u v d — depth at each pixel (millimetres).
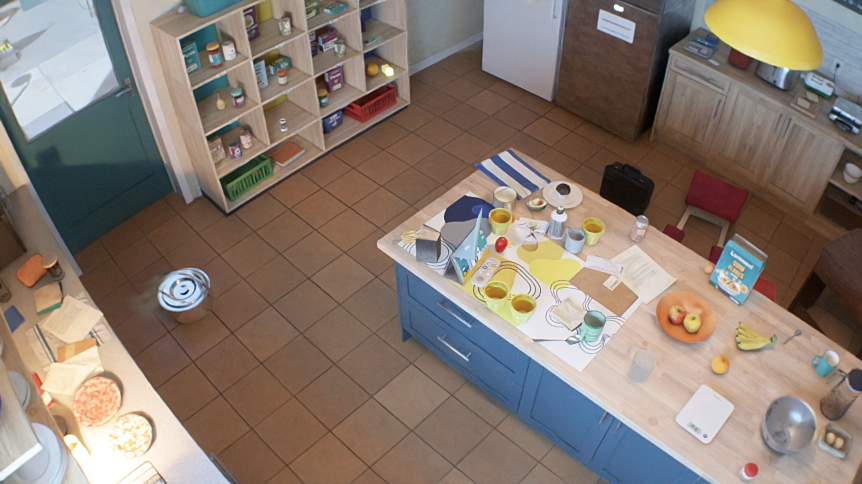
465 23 5572
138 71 3513
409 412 3159
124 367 2294
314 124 4398
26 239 2820
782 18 1401
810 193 3813
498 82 5305
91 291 3733
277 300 3682
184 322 3514
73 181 3673
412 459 2970
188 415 3126
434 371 3331
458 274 2539
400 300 3175
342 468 2936
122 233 4107
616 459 2539
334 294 3710
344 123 4764
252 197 4279
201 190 4313
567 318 2433
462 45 5704
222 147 3951
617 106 4533
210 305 3580
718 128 4147
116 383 2239
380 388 3261
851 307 2777
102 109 3565
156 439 2076
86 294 2560
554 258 2672
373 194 4316
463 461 2958
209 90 3904
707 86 4015
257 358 3393
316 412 3159
